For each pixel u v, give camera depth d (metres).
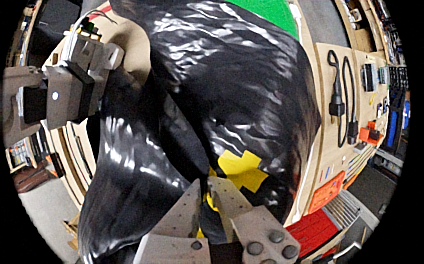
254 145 0.096
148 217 0.069
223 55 0.128
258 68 0.110
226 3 0.112
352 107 0.150
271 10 0.110
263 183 0.091
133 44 0.150
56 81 0.055
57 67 0.062
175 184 0.102
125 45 0.151
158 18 0.132
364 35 0.496
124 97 0.104
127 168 0.103
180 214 0.060
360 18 0.475
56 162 0.150
